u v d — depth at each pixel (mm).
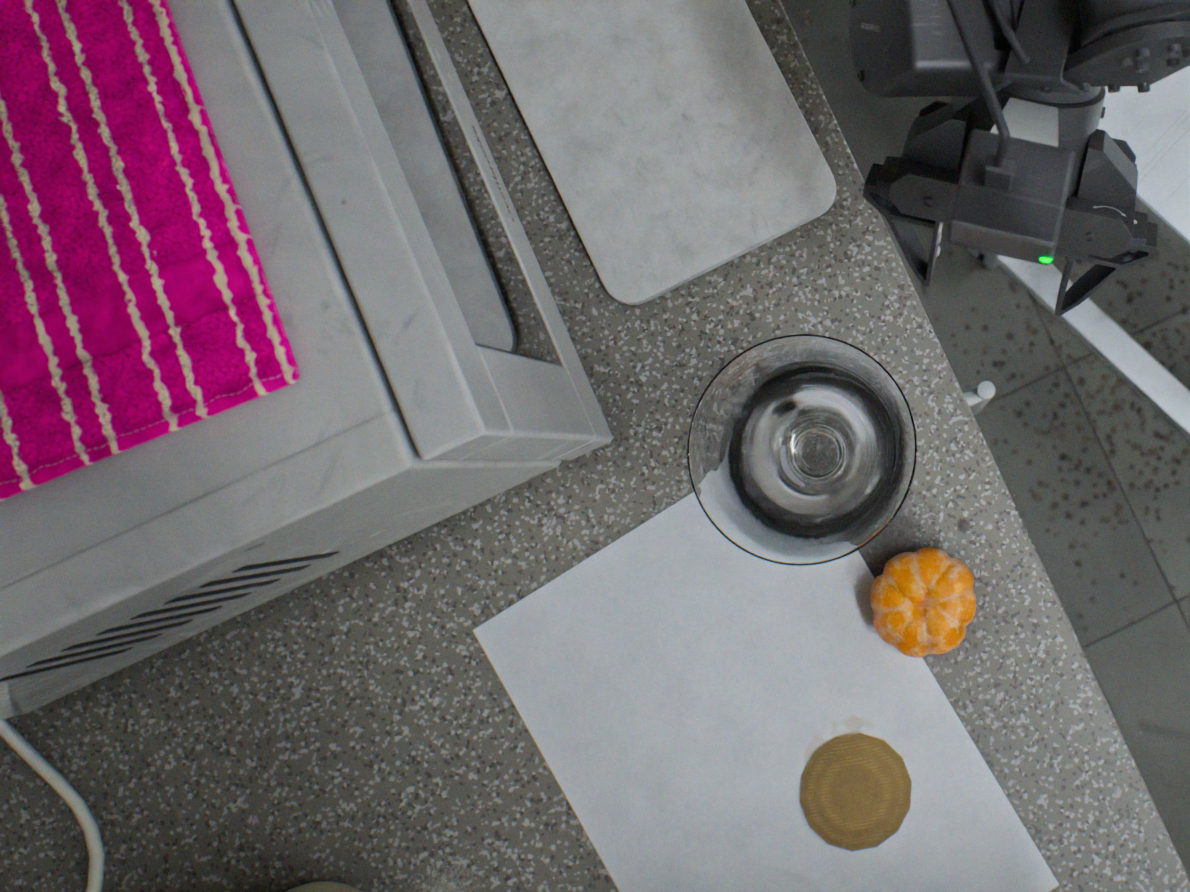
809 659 869
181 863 845
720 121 909
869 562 879
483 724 861
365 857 848
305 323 628
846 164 918
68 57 639
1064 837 858
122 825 847
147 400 617
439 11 928
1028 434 1793
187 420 616
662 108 910
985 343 1809
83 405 616
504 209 862
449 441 623
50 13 642
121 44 641
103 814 848
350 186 639
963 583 845
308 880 845
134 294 624
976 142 589
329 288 630
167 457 617
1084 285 749
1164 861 857
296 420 621
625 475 885
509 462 764
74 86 637
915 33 620
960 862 853
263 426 620
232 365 620
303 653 865
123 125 635
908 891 850
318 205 638
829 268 908
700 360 897
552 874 848
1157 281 1826
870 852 853
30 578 608
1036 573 881
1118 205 716
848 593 876
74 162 632
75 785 850
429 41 868
